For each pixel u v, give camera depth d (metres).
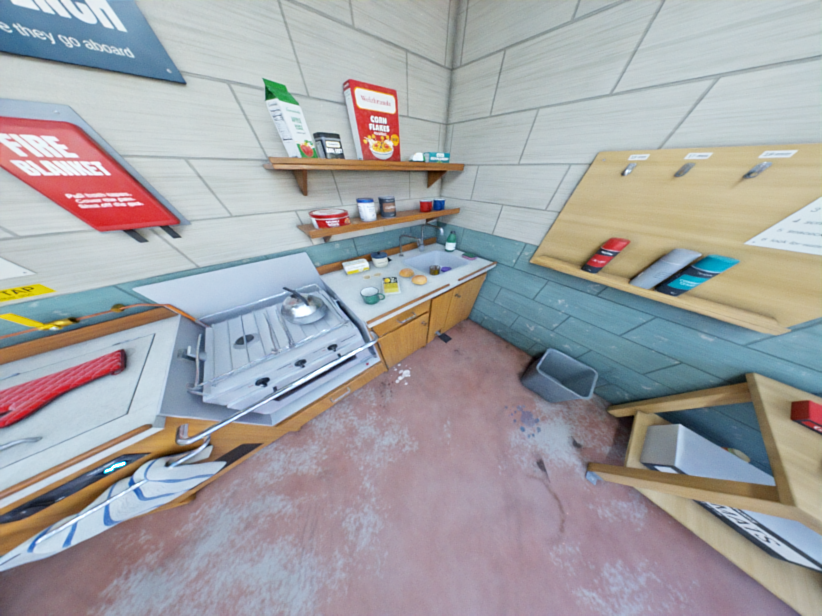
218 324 0.841
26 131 0.392
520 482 0.880
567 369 1.203
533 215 0.930
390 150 0.799
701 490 0.551
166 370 0.563
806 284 0.513
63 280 0.564
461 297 1.281
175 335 0.680
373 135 0.730
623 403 1.123
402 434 1.034
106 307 0.654
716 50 0.449
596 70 0.582
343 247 1.082
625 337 0.924
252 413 0.768
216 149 0.586
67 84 0.409
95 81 0.424
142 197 0.530
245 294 0.889
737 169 0.497
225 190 0.653
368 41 0.641
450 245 1.338
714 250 0.591
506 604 0.632
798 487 0.423
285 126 0.557
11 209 0.454
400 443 1.000
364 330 0.868
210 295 0.804
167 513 0.791
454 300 1.232
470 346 1.553
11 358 0.577
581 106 0.641
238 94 0.549
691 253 0.585
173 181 0.574
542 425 1.077
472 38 0.747
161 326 0.718
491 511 0.804
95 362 0.558
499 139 0.863
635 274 0.758
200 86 0.505
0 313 0.534
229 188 0.656
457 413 1.126
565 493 0.851
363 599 0.637
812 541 0.560
